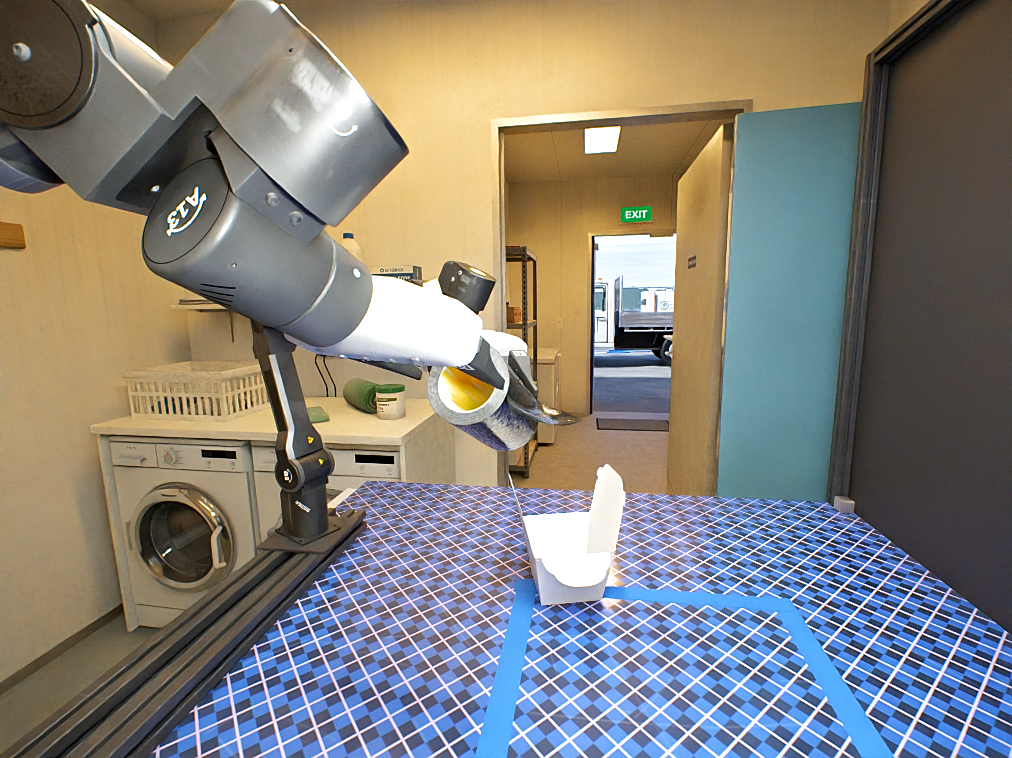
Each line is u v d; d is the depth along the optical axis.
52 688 1.648
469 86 1.997
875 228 0.932
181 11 2.117
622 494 0.693
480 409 0.384
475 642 0.634
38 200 1.728
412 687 0.560
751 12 1.786
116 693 0.509
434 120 2.042
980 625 0.646
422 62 2.014
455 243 2.109
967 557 0.700
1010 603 0.627
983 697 0.529
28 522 1.707
